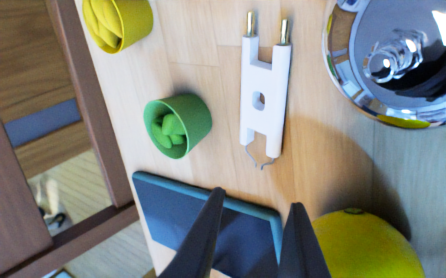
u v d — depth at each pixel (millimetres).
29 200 513
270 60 189
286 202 225
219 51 209
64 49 501
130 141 315
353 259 150
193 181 280
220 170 253
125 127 311
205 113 231
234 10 191
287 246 91
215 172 257
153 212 320
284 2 171
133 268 2420
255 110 198
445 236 168
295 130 197
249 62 188
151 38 242
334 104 176
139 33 227
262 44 188
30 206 516
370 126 169
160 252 368
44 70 1368
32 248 528
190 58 226
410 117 109
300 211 92
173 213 298
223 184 257
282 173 217
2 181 484
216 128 237
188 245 76
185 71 234
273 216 227
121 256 2469
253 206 239
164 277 68
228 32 199
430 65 97
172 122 219
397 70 95
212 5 198
